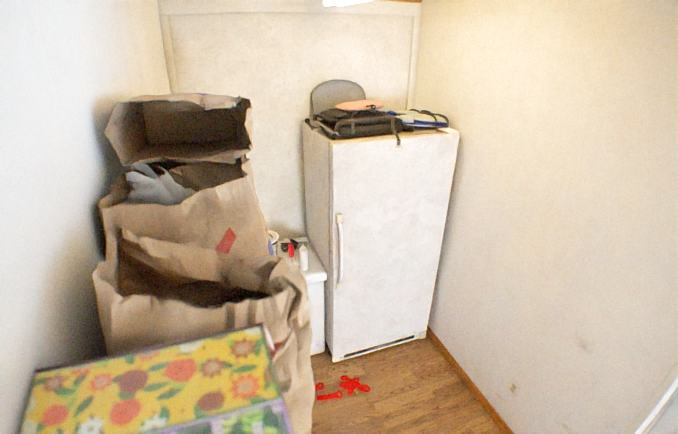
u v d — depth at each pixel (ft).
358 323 8.608
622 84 4.114
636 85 3.947
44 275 1.133
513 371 6.880
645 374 4.305
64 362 1.150
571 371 5.528
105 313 1.175
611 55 4.163
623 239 4.460
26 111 1.138
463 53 6.822
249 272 1.682
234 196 1.917
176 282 1.640
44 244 1.169
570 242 5.284
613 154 4.416
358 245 7.506
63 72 1.519
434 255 8.423
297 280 1.407
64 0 1.550
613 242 4.606
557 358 5.788
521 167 5.985
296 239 9.269
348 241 7.368
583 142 4.809
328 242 7.557
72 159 1.542
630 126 4.128
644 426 4.634
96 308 1.559
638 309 4.356
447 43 7.211
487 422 7.587
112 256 1.295
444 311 9.003
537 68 5.301
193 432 0.815
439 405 8.013
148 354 1.021
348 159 6.507
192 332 1.135
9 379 0.810
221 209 1.938
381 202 7.199
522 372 6.639
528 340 6.398
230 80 7.263
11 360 0.843
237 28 6.855
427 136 6.872
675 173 3.701
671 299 3.917
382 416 7.786
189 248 1.589
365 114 7.063
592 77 4.483
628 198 4.316
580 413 5.406
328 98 7.960
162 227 1.807
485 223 7.076
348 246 7.428
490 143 6.587
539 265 5.935
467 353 8.313
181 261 1.562
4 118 0.984
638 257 4.288
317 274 7.979
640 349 4.364
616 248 4.574
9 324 0.873
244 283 1.701
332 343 8.672
